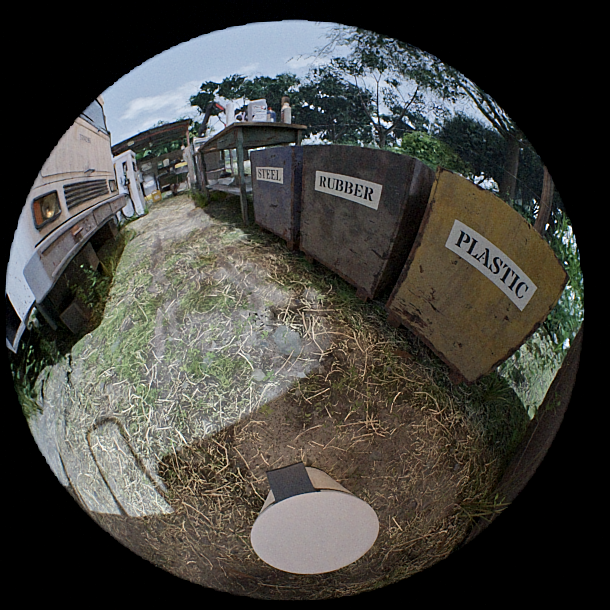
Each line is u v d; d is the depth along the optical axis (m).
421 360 0.549
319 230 0.734
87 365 0.434
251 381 0.510
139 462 0.263
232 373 0.524
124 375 0.459
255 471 0.330
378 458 0.342
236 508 0.244
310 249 0.851
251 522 0.216
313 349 0.591
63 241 0.253
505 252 0.192
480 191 0.182
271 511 0.119
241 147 0.840
